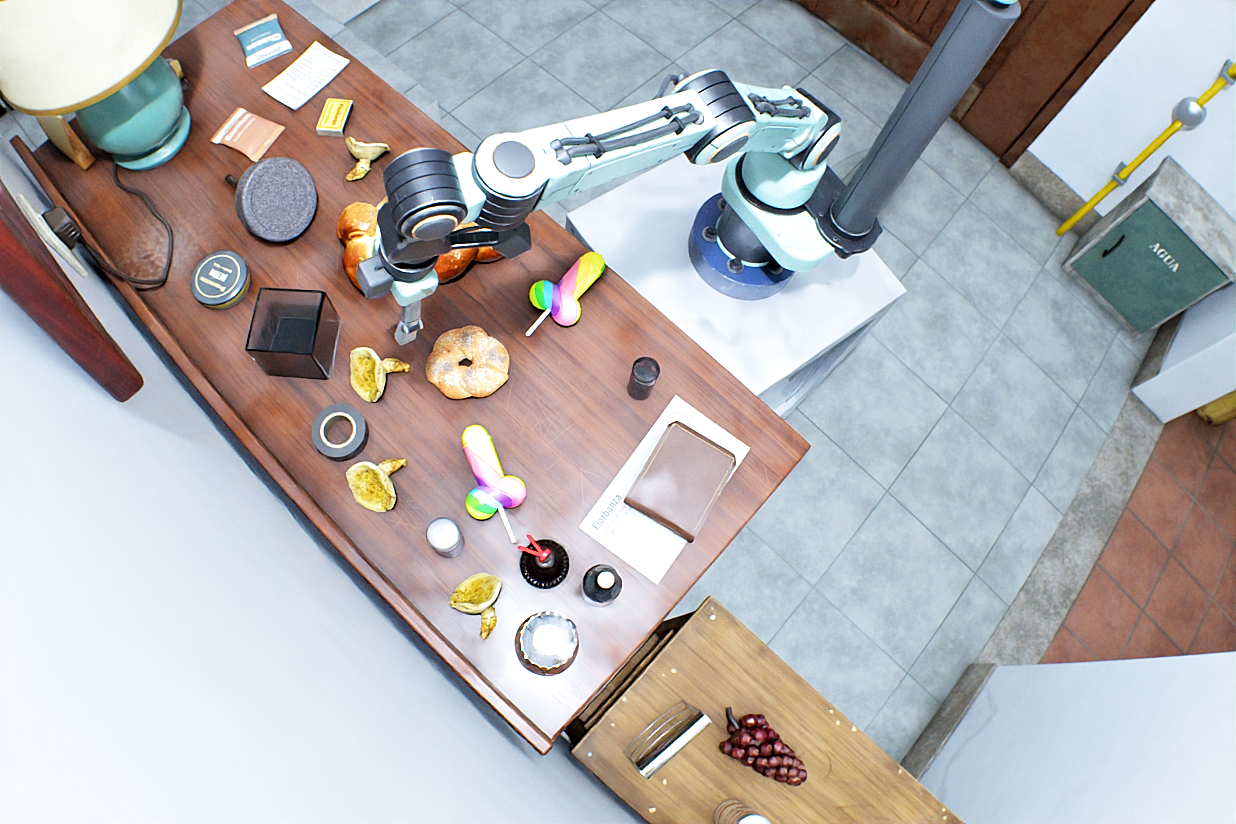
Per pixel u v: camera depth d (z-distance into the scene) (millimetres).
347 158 927
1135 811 825
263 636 308
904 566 1658
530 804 493
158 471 376
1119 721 999
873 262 1136
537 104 1952
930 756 1427
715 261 1053
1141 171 1719
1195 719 848
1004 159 2051
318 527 739
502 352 845
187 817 137
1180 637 1667
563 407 851
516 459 828
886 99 2095
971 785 1230
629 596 794
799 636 1588
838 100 2069
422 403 837
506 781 499
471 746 510
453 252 833
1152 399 1837
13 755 102
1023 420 1807
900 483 1719
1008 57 1793
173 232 873
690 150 594
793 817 1010
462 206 457
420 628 719
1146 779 852
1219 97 1409
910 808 1026
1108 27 1516
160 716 165
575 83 1988
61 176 884
